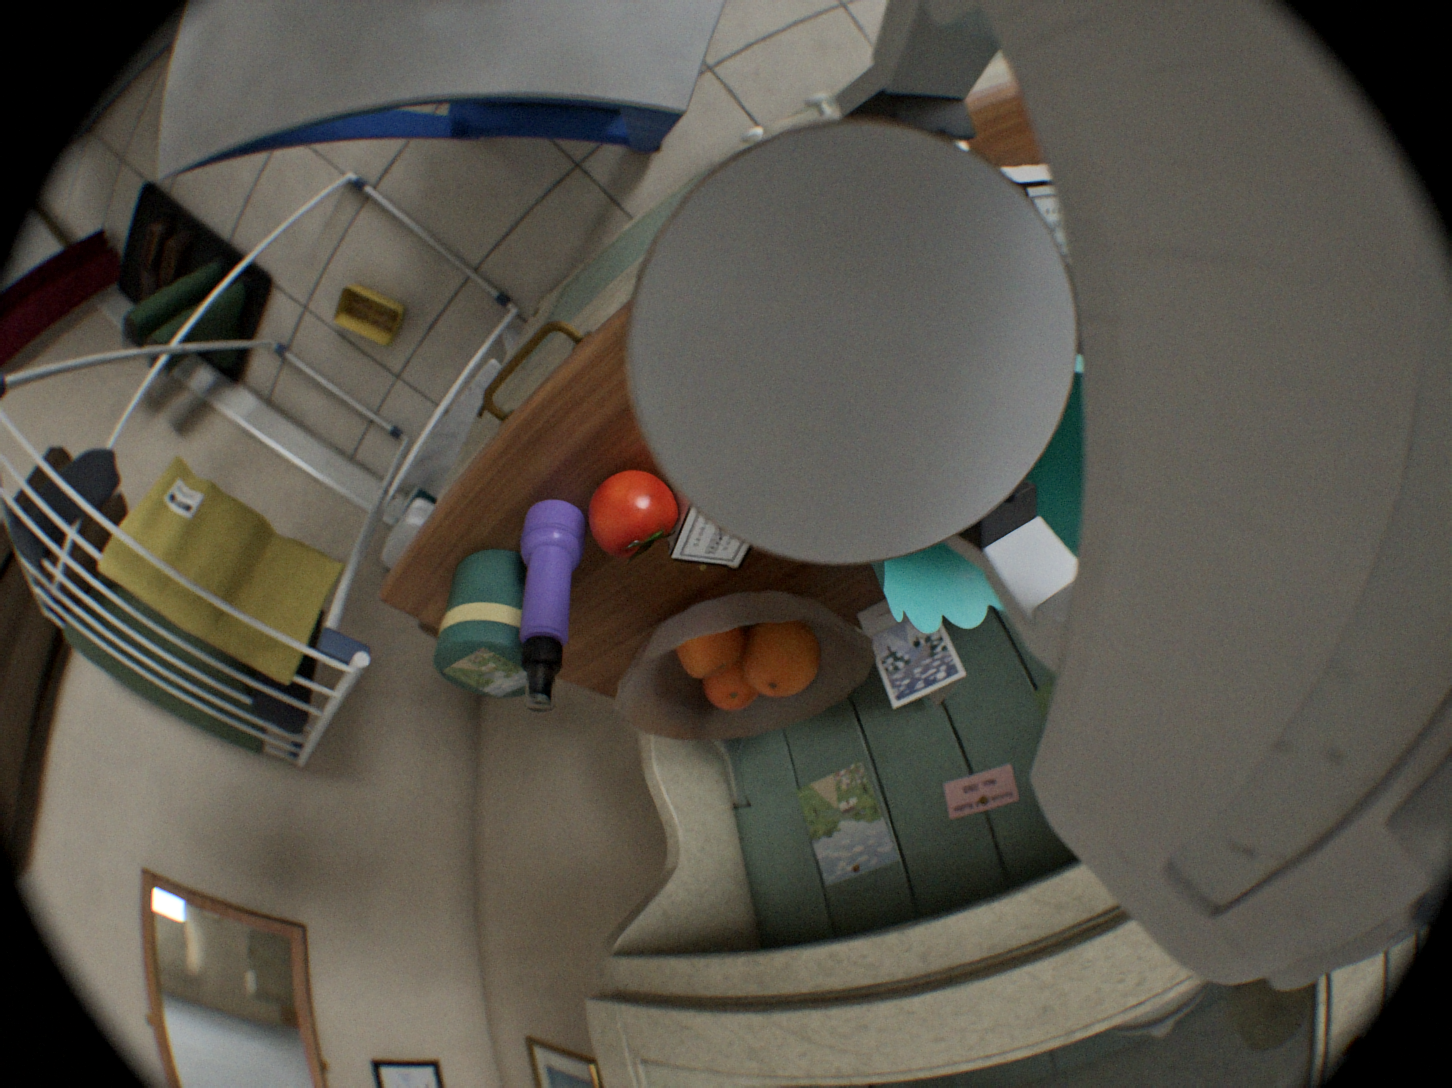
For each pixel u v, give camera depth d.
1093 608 0.050
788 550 0.085
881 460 0.073
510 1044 0.522
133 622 0.263
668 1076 0.223
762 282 0.054
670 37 0.123
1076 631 0.056
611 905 0.598
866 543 0.085
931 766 0.429
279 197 0.449
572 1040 0.478
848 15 0.461
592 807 0.725
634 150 0.621
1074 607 0.055
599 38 0.116
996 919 0.167
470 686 0.305
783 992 0.204
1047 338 0.058
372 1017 0.391
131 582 0.158
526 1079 0.453
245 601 0.286
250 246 0.491
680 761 0.515
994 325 0.058
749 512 0.079
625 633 0.434
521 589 0.310
